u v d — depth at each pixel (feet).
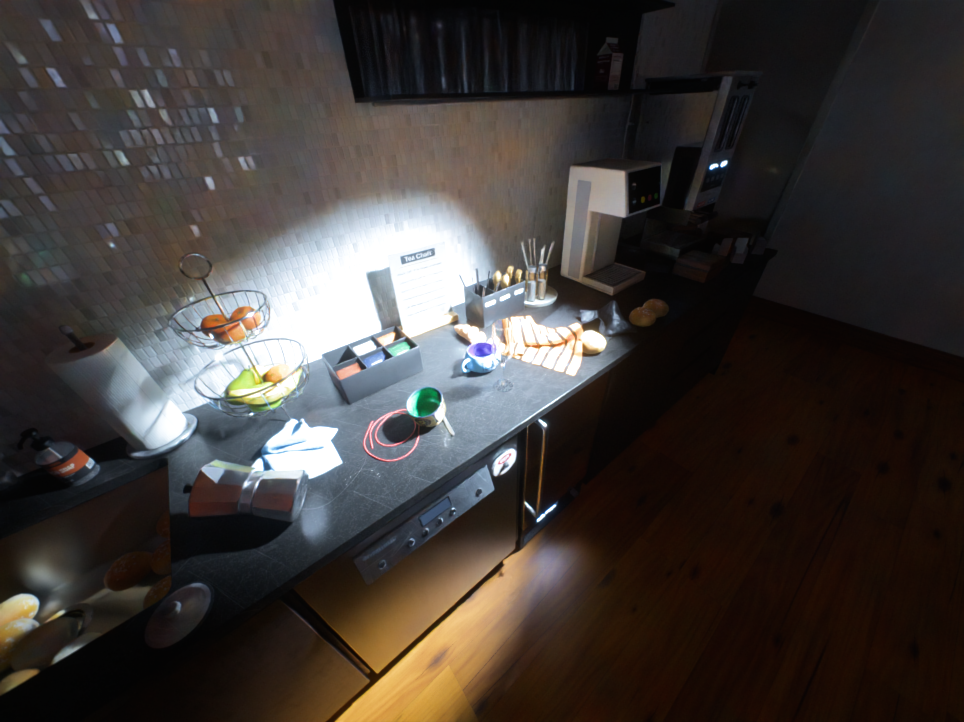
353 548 2.361
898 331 7.617
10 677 2.090
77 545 2.678
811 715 3.424
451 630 4.089
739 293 5.835
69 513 2.561
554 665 3.800
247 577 2.031
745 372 7.676
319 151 2.964
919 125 6.347
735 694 3.564
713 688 3.606
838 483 5.430
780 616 4.080
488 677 3.741
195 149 2.491
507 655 3.884
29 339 2.399
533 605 4.262
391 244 3.751
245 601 1.931
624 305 4.541
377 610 2.950
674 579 4.434
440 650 3.942
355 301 3.786
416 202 3.716
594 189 4.322
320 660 2.737
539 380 3.376
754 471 5.658
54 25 1.927
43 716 1.585
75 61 2.020
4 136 1.985
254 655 2.215
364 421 3.018
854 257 7.690
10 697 1.642
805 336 8.715
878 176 6.963
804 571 4.453
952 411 6.537
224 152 2.594
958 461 5.666
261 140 2.695
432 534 2.743
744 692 3.573
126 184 2.359
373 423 2.994
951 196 6.384
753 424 6.462
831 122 7.162
